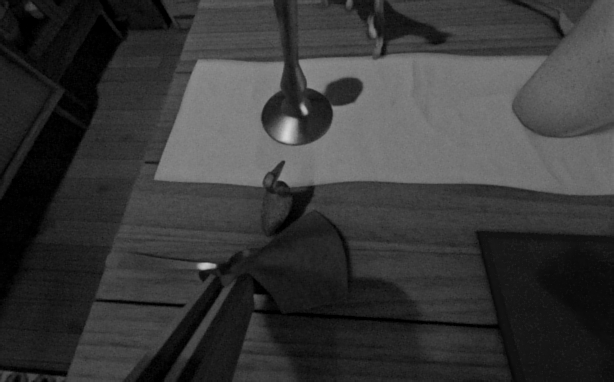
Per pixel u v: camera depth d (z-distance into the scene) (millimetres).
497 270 199
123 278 220
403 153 251
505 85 279
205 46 344
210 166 261
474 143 251
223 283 92
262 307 203
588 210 217
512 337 180
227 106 294
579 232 210
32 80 994
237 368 187
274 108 272
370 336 189
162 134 285
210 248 226
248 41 342
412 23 334
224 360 71
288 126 261
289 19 167
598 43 173
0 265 992
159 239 233
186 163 264
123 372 191
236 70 318
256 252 114
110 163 1162
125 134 1228
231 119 285
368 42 325
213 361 63
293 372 183
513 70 287
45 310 908
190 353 62
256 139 271
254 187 249
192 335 70
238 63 323
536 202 223
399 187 238
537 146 245
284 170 253
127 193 1089
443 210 226
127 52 1490
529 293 191
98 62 1470
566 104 210
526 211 220
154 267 216
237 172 255
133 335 201
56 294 929
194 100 301
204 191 250
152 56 1459
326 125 266
